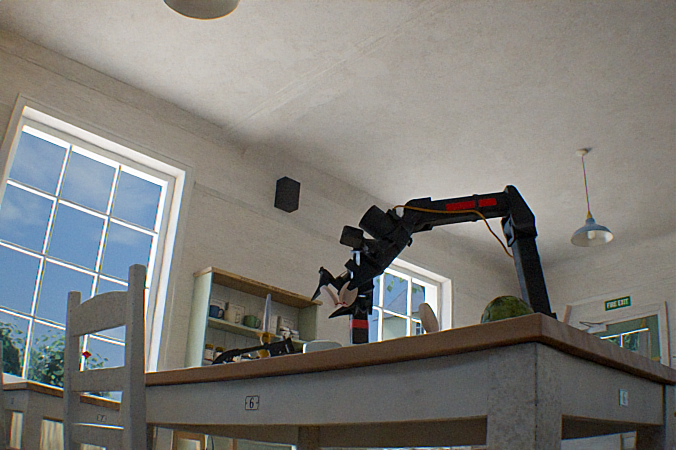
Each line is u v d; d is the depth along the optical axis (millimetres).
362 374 945
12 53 3378
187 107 4117
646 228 5508
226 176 4384
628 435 1983
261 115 4122
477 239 5998
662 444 1064
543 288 1362
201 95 3978
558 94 3710
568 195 4994
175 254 3916
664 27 2970
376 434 1696
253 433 1748
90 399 2284
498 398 751
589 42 3210
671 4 2784
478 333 786
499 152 4438
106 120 3800
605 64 3371
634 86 3525
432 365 853
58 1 3087
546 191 4957
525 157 4474
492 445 733
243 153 4541
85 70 3689
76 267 3554
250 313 4222
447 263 5972
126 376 1070
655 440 1080
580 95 3691
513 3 2961
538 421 703
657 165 4394
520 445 704
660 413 1075
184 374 1281
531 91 3712
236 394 1165
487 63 3499
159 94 3978
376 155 4602
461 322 5904
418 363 873
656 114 3770
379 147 4491
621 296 5885
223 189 4338
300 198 4834
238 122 4245
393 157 4614
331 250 4928
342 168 4822
